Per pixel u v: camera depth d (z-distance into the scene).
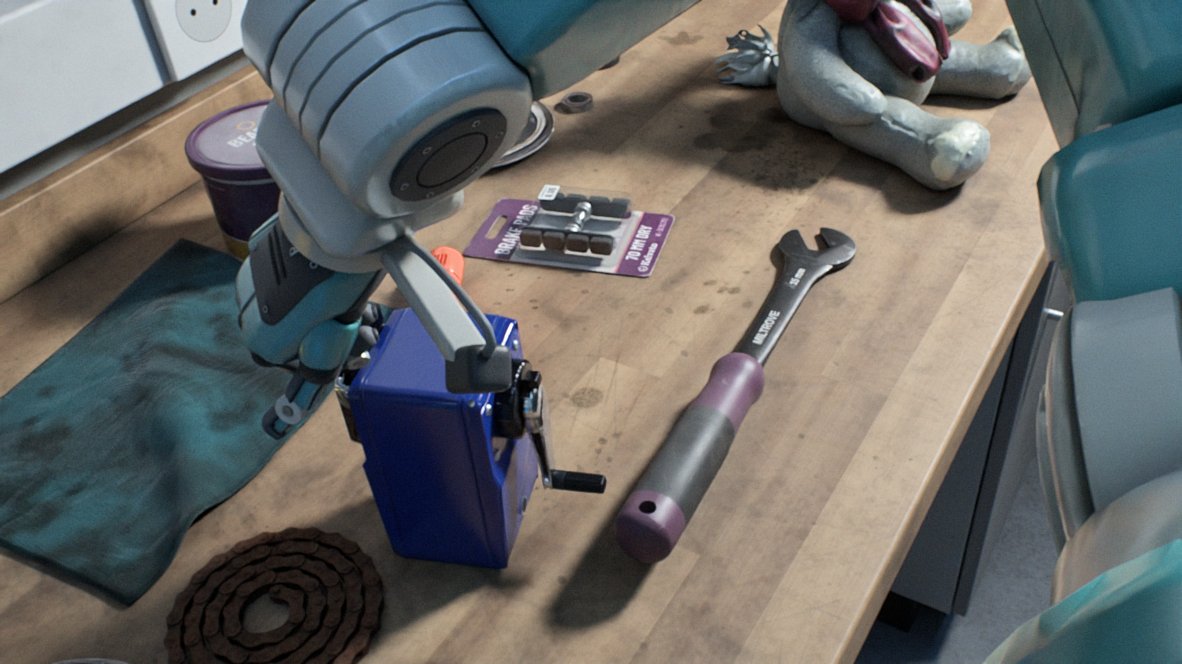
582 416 0.621
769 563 0.529
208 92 0.859
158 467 0.604
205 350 0.690
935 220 0.751
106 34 0.725
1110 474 0.158
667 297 0.704
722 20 1.044
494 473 0.494
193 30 0.772
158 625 0.526
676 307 0.695
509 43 0.267
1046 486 0.181
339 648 0.500
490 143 0.284
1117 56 0.193
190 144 0.731
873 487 0.563
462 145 0.274
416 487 0.507
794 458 0.583
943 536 1.360
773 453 0.587
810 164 0.822
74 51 0.708
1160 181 0.175
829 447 0.588
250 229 0.735
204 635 0.512
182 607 0.525
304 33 0.260
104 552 0.563
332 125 0.260
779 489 0.566
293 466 0.606
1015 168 0.797
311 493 0.588
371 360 0.490
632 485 0.576
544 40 0.266
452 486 0.500
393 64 0.253
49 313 0.739
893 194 0.781
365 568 0.536
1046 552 1.620
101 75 0.730
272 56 0.270
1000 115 0.860
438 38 0.258
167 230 0.813
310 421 0.634
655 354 0.659
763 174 0.815
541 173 0.840
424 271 0.324
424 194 0.286
